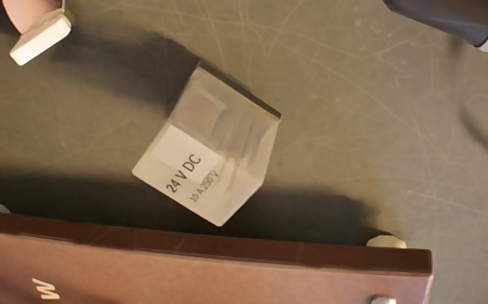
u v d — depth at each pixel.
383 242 0.182
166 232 0.187
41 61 0.172
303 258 0.171
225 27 0.152
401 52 0.145
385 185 0.173
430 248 0.185
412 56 0.145
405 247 0.184
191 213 0.198
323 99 0.159
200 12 0.151
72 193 0.206
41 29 0.155
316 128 0.166
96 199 0.205
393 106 0.155
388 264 0.164
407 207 0.176
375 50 0.146
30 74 0.176
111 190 0.201
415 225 0.180
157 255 0.180
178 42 0.158
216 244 0.180
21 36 0.162
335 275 0.167
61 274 0.199
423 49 0.143
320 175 0.176
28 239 0.191
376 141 0.164
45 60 0.172
